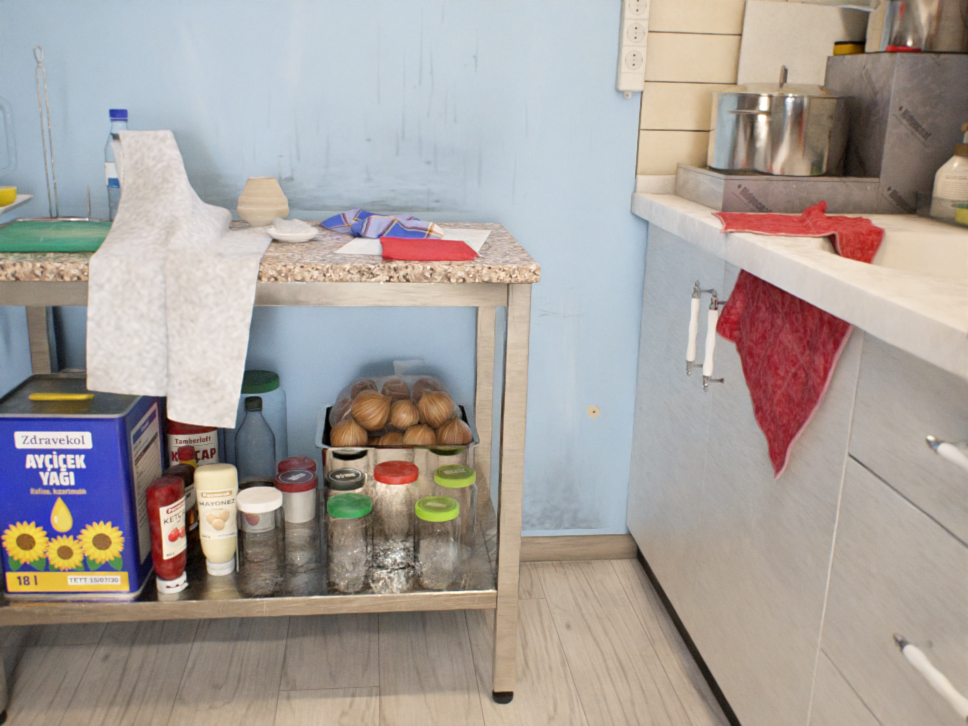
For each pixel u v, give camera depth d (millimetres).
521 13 2000
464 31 1997
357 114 2019
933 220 1793
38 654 1920
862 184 1839
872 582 1193
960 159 1775
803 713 1387
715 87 2078
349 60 1987
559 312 2191
